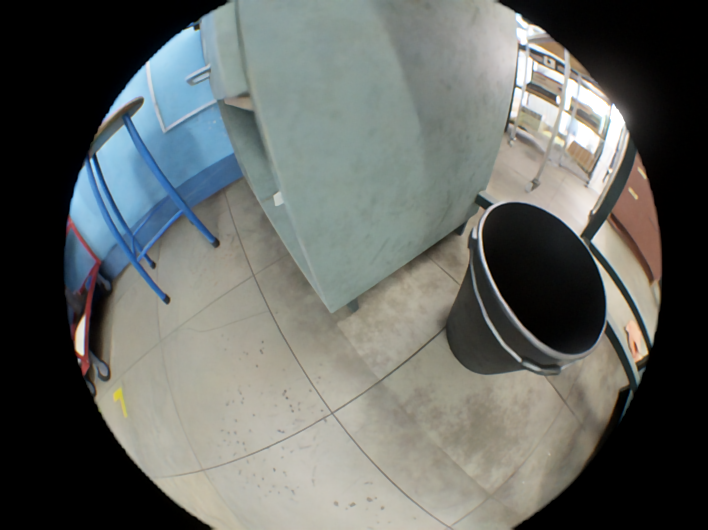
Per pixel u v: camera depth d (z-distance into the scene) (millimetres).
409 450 302
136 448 173
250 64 80
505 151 977
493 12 78
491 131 301
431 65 149
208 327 460
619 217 538
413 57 134
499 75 198
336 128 161
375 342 436
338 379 395
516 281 406
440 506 208
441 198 354
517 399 326
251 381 388
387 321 461
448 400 353
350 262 317
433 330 442
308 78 113
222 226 681
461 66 162
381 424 338
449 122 230
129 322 454
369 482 264
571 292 267
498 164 864
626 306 363
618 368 254
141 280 566
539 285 355
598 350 325
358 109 157
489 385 358
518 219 312
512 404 322
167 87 328
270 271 552
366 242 307
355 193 231
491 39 130
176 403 329
